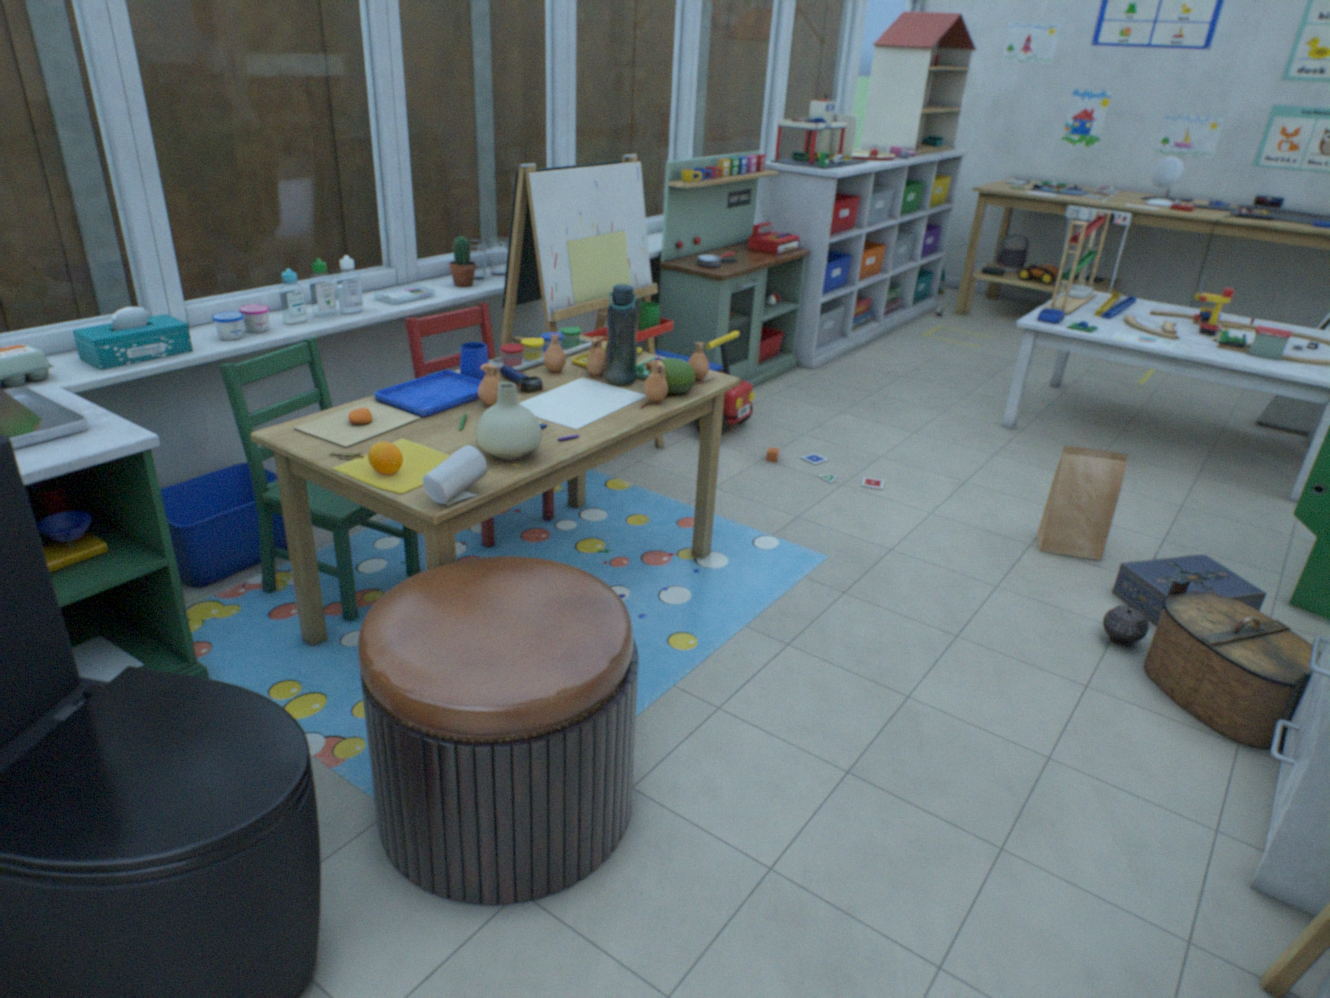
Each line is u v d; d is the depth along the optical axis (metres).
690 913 1.643
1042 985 1.553
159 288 2.476
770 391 4.133
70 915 1.184
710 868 1.734
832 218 4.222
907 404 4.067
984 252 5.923
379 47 2.784
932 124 5.258
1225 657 2.112
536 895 1.643
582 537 2.845
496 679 1.490
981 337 5.089
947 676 2.304
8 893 1.182
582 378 2.473
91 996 1.275
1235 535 3.079
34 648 1.404
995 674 2.322
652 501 3.090
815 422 3.818
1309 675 2.011
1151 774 2.025
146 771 1.285
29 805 1.223
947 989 1.537
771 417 3.845
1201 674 2.175
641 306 3.176
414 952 1.549
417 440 2.052
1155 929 1.666
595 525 2.919
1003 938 1.631
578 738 1.529
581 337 2.811
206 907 1.222
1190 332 3.636
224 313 2.501
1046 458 3.593
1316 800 1.640
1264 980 1.566
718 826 1.827
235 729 1.368
